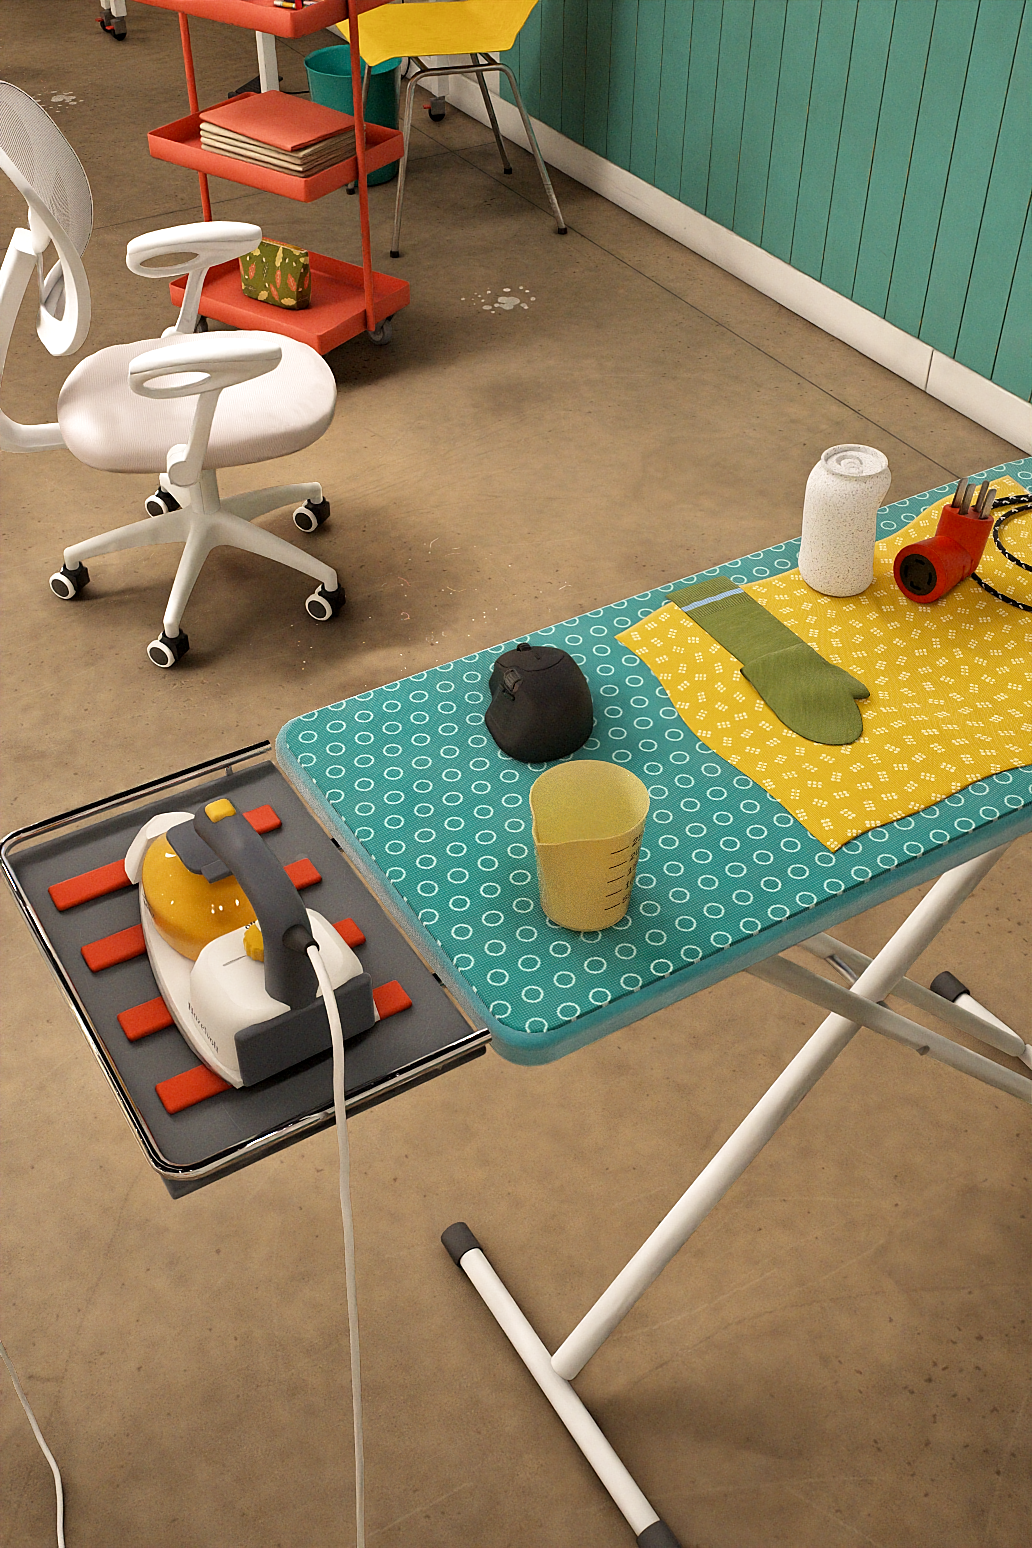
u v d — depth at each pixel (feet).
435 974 3.607
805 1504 5.549
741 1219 6.400
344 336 11.356
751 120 12.188
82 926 3.620
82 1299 6.130
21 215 13.895
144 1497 5.562
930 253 11.053
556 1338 6.013
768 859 3.721
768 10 11.618
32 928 3.543
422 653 9.199
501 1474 5.626
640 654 4.306
